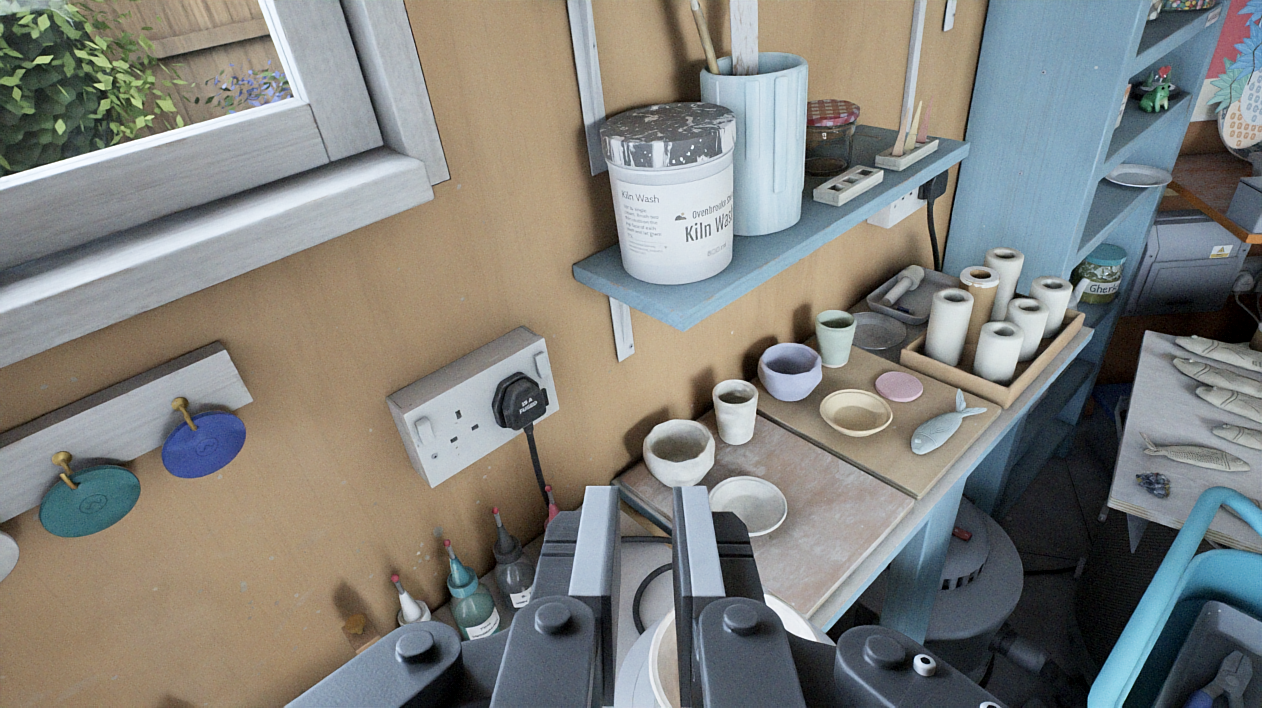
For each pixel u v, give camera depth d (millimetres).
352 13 471
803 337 1025
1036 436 1480
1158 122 1175
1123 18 898
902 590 895
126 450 439
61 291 378
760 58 647
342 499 588
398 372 578
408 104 497
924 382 897
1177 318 1737
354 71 493
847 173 734
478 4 503
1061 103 999
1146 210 1410
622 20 594
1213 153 1484
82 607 477
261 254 440
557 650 91
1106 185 1343
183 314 450
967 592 1122
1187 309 1605
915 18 894
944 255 1258
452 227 560
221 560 534
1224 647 701
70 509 414
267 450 526
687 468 754
